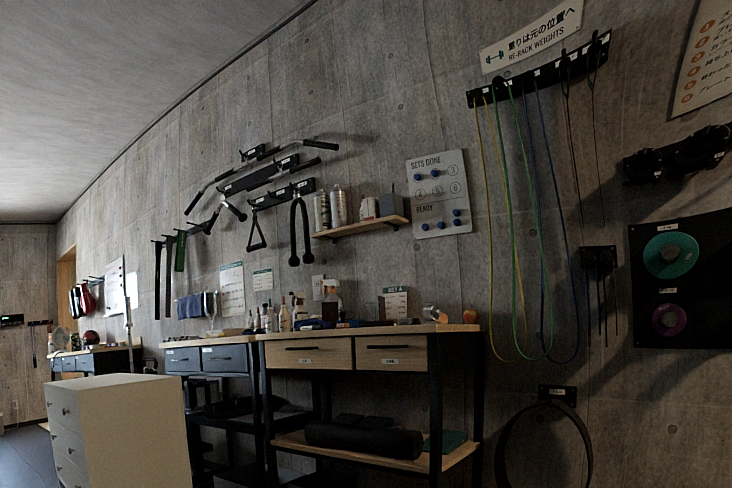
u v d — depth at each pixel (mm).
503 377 1415
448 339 1227
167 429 1727
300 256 1989
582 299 1167
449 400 1580
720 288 875
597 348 1157
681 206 905
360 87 1571
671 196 916
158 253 2789
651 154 894
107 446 1552
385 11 1392
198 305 2483
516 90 1124
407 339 1222
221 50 2019
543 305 1240
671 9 883
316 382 2015
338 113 1683
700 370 934
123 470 1602
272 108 1950
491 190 1309
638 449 1090
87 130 2728
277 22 1803
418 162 1471
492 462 1486
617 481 1151
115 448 1575
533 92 1104
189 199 2566
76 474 1685
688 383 959
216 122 2280
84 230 4018
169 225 2770
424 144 1444
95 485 1521
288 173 1868
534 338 1312
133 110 2586
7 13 1606
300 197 1851
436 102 1358
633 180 951
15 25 1656
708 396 928
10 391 4637
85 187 3943
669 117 896
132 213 3160
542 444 1341
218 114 2258
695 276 906
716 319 889
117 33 1751
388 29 1403
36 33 1698
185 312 2603
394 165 1557
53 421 1947
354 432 1450
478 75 1214
